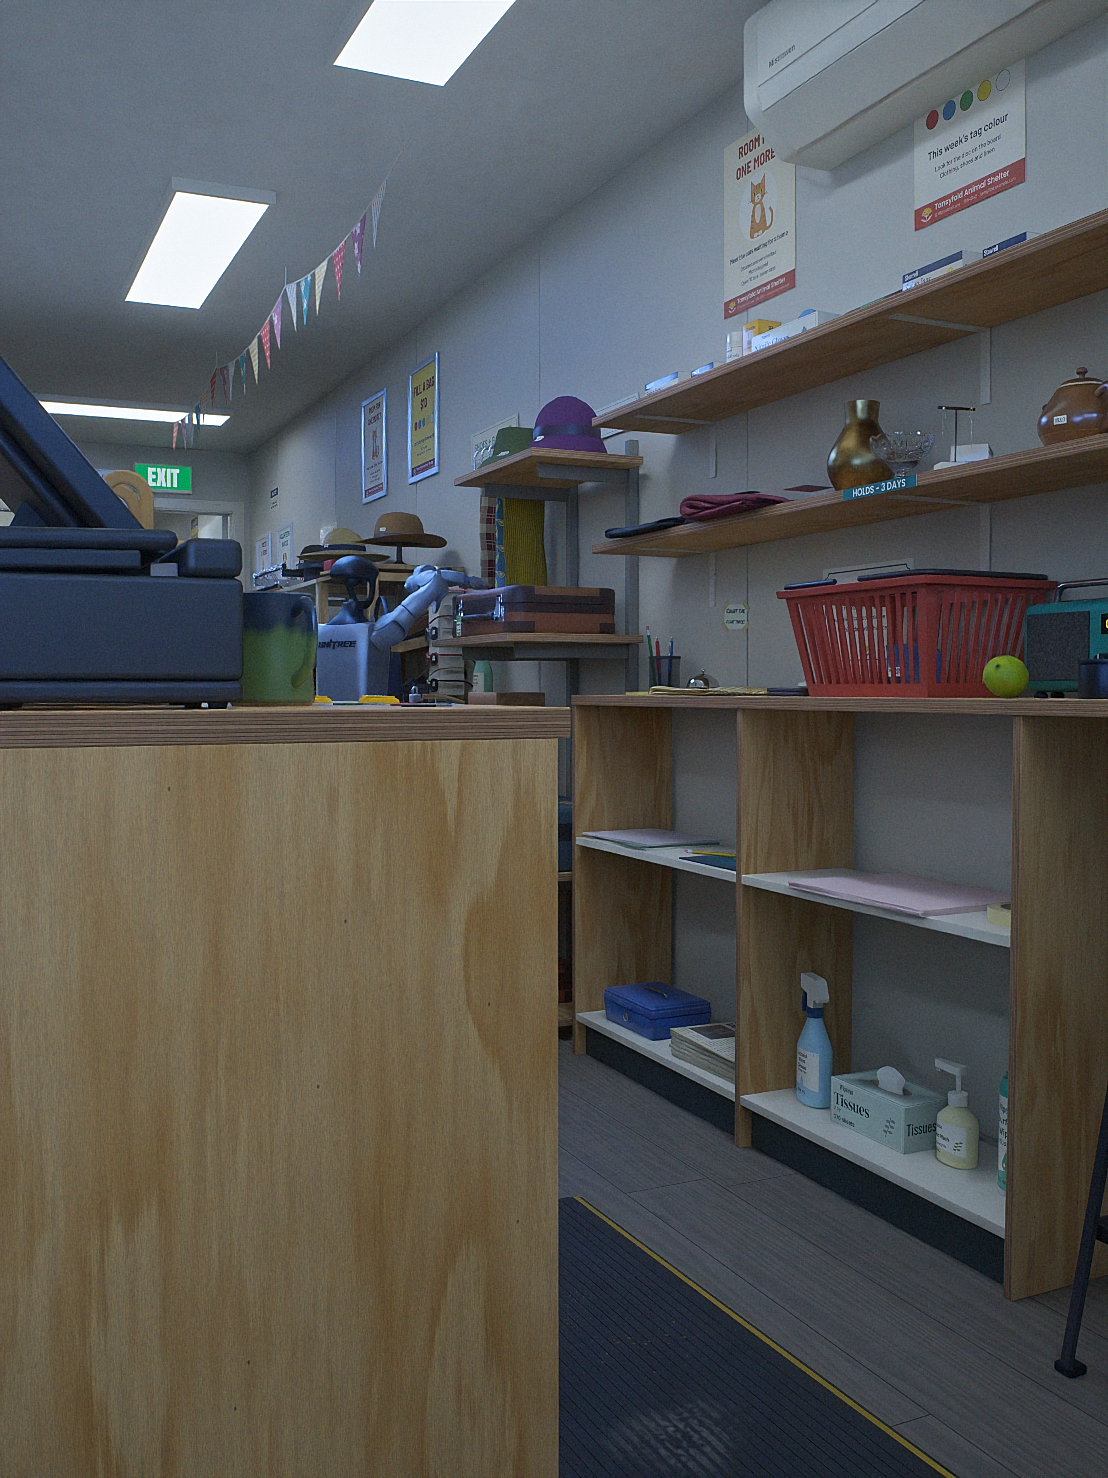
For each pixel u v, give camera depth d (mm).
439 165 3656
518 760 1057
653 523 2976
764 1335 1886
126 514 1170
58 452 1144
